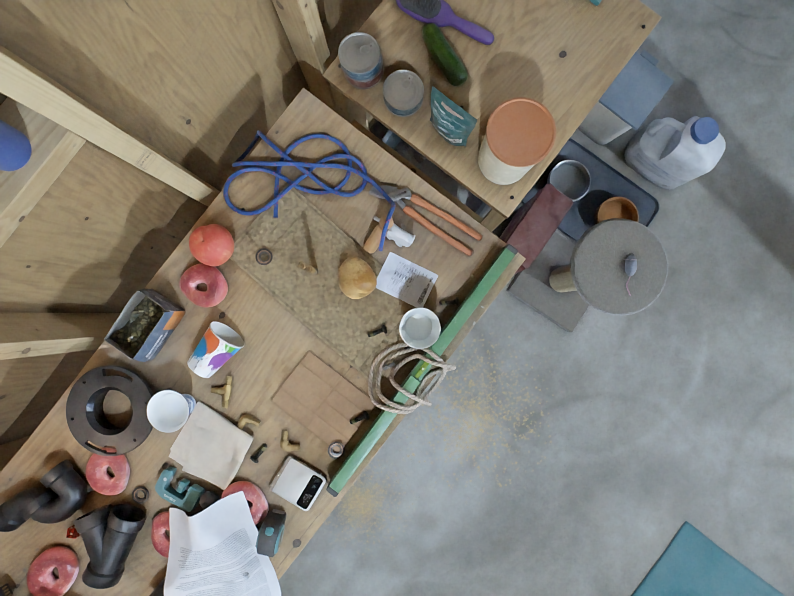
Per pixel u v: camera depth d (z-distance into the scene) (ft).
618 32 3.676
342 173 3.517
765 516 5.913
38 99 1.977
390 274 3.481
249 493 3.380
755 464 5.929
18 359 3.529
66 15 2.192
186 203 4.116
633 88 5.158
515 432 5.943
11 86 1.863
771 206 6.013
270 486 3.411
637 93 5.156
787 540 5.905
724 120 6.042
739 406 5.948
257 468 3.463
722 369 5.960
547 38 3.675
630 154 5.838
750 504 5.916
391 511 5.920
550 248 5.910
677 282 5.989
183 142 3.527
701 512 5.915
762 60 6.061
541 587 5.894
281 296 3.480
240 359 3.483
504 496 5.923
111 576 3.263
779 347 5.966
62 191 2.836
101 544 3.252
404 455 5.938
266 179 3.517
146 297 3.435
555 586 5.894
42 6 2.099
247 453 3.465
